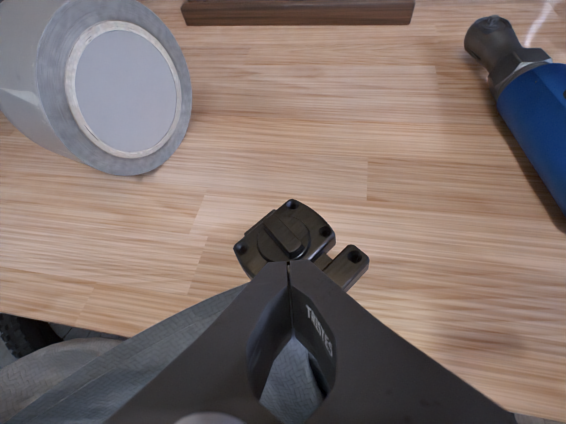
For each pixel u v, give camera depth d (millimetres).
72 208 214
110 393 139
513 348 137
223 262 177
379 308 153
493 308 148
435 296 154
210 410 58
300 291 99
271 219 164
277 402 143
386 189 195
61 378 184
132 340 130
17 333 575
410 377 62
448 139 214
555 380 129
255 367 82
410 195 190
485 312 147
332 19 319
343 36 310
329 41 307
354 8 305
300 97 259
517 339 139
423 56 275
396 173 202
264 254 161
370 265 167
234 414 57
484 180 191
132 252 188
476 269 160
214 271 175
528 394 127
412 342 143
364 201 192
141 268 181
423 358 66
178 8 394
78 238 198
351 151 217
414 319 149
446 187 191
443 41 286
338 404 57
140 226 199
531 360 134
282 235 157
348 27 319
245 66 297
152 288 173
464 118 224
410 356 67
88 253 191
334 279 152
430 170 200
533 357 135
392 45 291
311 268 114
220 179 215
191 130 250
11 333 576
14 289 182
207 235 189
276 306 99
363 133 226
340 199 194
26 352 593
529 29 282
